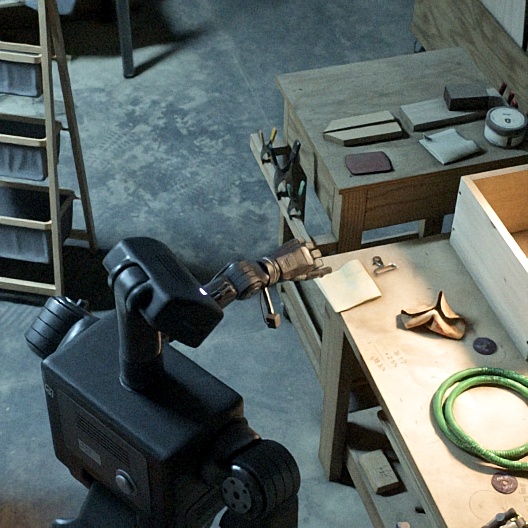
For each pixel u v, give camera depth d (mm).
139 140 4180
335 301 2561
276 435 3189
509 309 2477
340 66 3022
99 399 1672
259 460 1629
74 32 4713
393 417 2325
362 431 3005
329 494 3047
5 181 3564
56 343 1825
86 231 3677
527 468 2218
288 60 4599
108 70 4512
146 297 1547
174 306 1529
